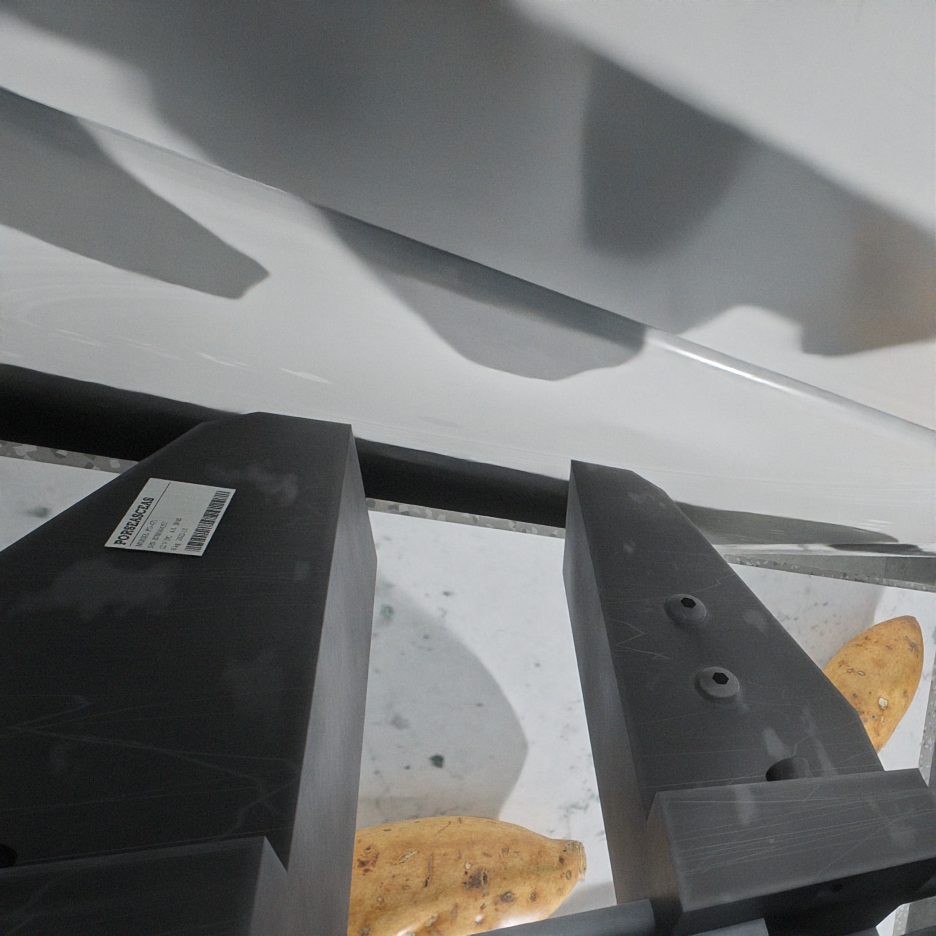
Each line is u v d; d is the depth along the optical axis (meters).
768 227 0.058
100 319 0.111
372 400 0.148
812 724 0.084
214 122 0.052
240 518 0.070
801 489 0.200
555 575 0.241
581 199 0.057
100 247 0.080
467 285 0.080
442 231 0.066
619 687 0.075
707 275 0.068
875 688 0.288
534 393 0.124
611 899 0.286
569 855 0.239
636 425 0.141
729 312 0.077
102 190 0.066
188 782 0.051
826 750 0.082
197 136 0.055
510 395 0.128
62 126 0.059
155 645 0.057
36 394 0.198
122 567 0.061
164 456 0.071
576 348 0.096
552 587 0.241
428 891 0.199
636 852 0.070
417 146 0.052
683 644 0.084
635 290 0.074
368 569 0.095
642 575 0.090
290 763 0.055
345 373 0.127
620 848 0.078
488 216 0.062
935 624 0.366
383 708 0.218
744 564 0.288
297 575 0.068
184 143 0.056
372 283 0.081
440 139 0.051
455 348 0.103
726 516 0.305
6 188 0.068
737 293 0.071
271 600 0.065
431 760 0.231
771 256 0.063
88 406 0.209
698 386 0.107
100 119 0.054
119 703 0.053
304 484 0.076
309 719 0.058
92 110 0.053
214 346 0.119
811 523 0.291
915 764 0.384
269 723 0.057
